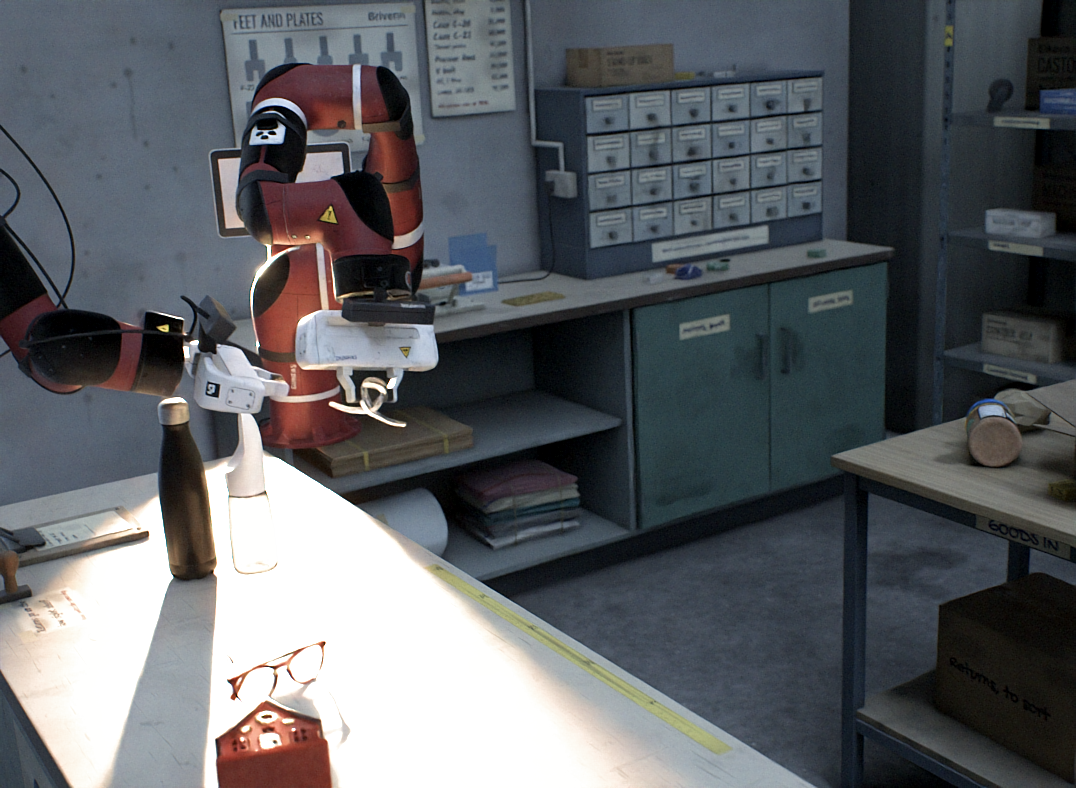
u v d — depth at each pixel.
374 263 1.832
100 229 3.691
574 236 4.286
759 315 4.308
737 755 1.422
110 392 3.798
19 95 3.509
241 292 3.948
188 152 3.780
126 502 2.305
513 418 4.214
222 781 1.303
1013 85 4.653
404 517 3.927
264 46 3.823
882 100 5.160
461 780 1.402
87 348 1.647
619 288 4.128
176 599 1.893
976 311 4.972
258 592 1.903
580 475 4.413
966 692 2.762
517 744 1.466
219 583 1.941
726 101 4.419
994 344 4.438
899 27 5.024
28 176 3.562
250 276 3.954
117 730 1.540
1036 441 2.760
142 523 2.200
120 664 1.703
